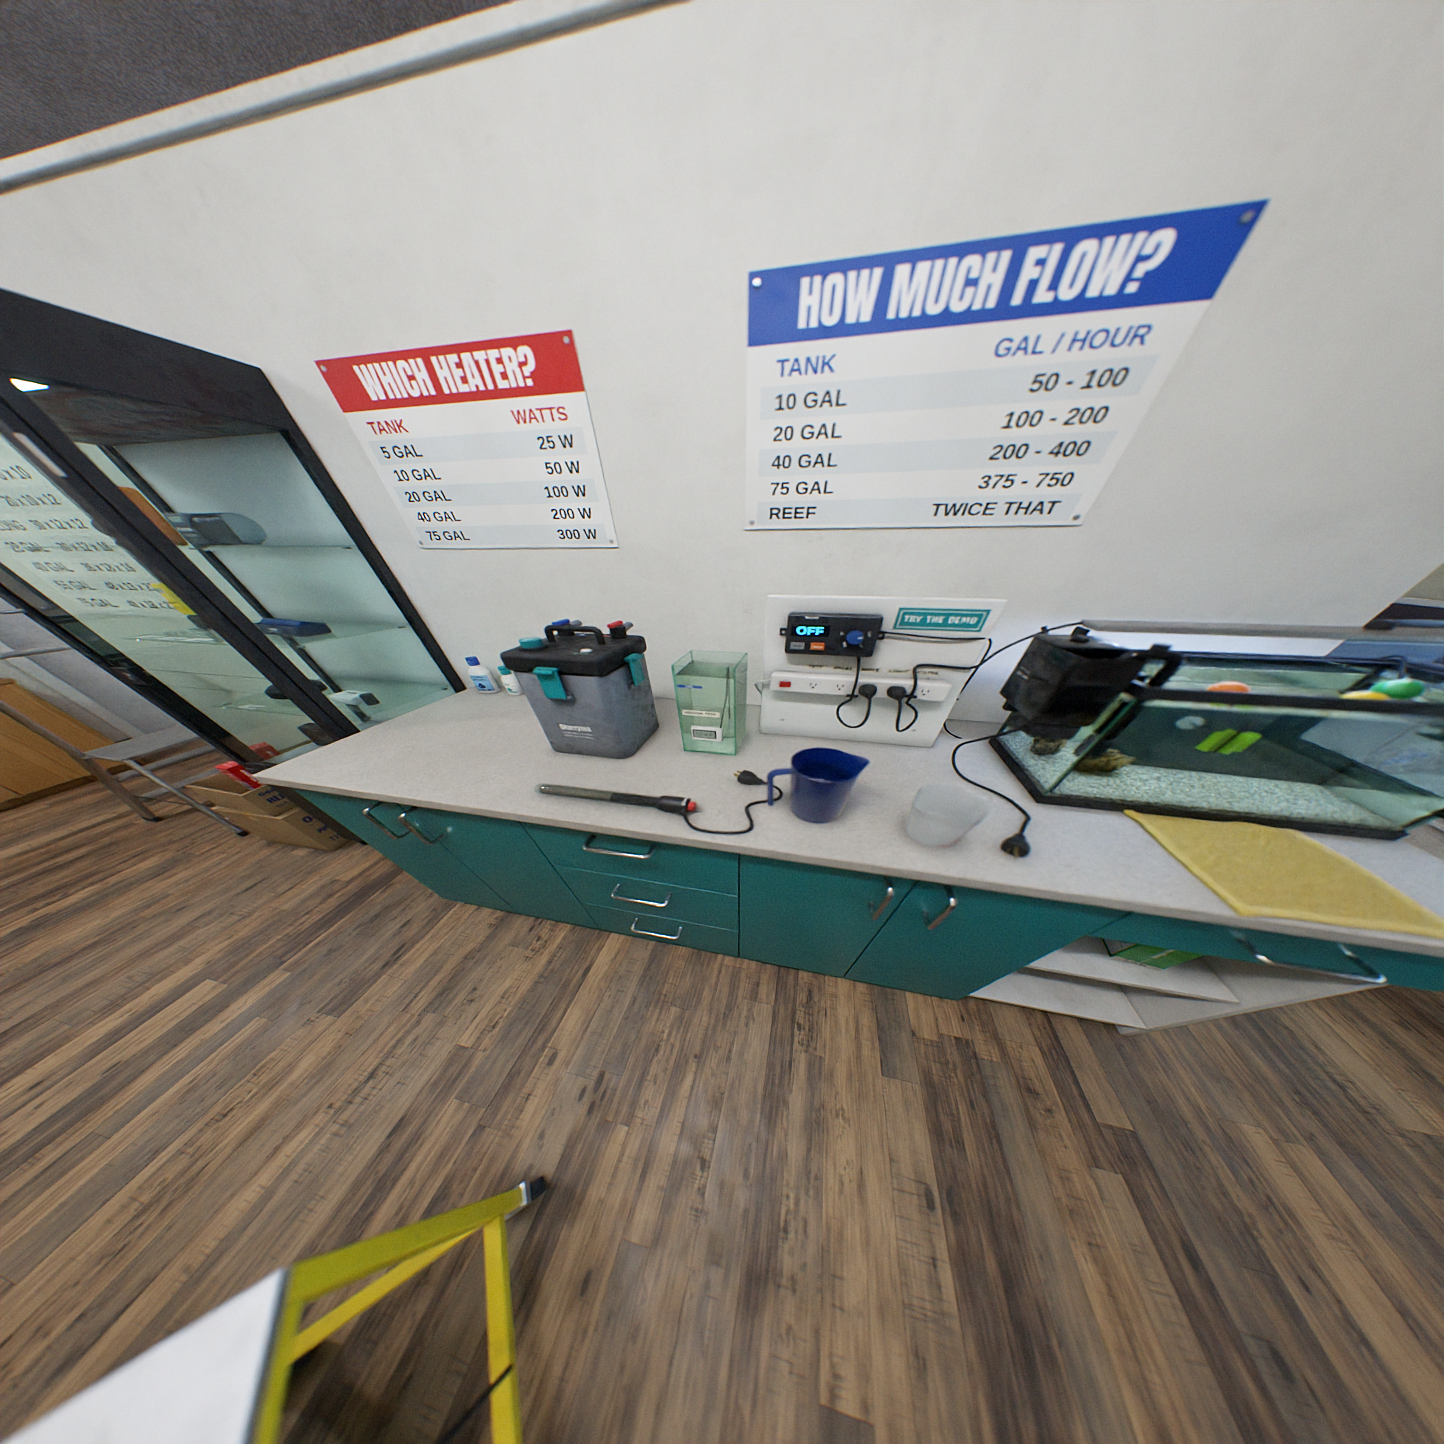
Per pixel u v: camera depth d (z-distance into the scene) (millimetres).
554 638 729
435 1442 528
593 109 467
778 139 457
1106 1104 842
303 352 703
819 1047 940
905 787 714
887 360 564
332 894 1361
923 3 388
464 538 897
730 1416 543
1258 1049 931
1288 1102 843
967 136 433
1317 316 471
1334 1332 598
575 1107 842
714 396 634
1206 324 491
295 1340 512
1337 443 539
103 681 2239
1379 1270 649
